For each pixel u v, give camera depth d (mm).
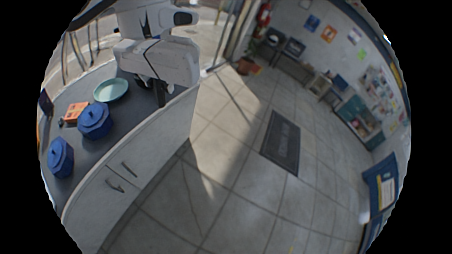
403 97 1001
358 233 824
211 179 881
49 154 129
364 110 2221
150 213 618
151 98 432
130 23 109
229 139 1141
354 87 2241
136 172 472
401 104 1197
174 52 169
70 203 142
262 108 1592
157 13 119
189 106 626
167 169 820
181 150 937
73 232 113
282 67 3007
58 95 264
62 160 160
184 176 832
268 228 767
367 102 2184
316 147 1525
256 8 1392
